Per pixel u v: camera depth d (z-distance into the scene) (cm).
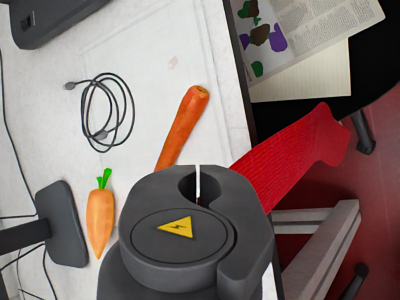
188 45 35.5
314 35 54.0
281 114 59.8
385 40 47.6
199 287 10.3
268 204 32.5
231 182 16.3
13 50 62.8
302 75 56.3
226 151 34.2
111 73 43.4
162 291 10.3
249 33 61.3
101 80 44.8
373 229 93.0
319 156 48.8
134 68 41.1
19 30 53.9
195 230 12.0
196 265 10.0
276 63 58.9
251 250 10.7
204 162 36.1
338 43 51.9
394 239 89.5
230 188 15.5
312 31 54.1
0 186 75.1
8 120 67.6
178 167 20.2
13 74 63.8
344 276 99.7
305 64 55.7
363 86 50.6
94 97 46.8
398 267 89.4
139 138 42.0
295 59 56.6
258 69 61.2
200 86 33.2
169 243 11.2
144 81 40.2
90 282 54.8
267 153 31.7
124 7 41.5
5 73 66.3
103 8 44.1
